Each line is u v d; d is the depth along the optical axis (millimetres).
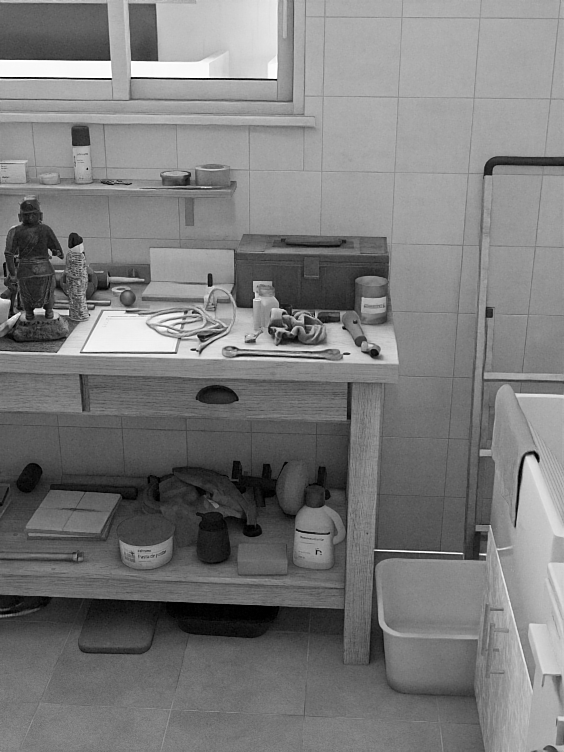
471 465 2814
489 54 2600
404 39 2600
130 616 2799
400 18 2581
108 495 2924
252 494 3008
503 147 2686
